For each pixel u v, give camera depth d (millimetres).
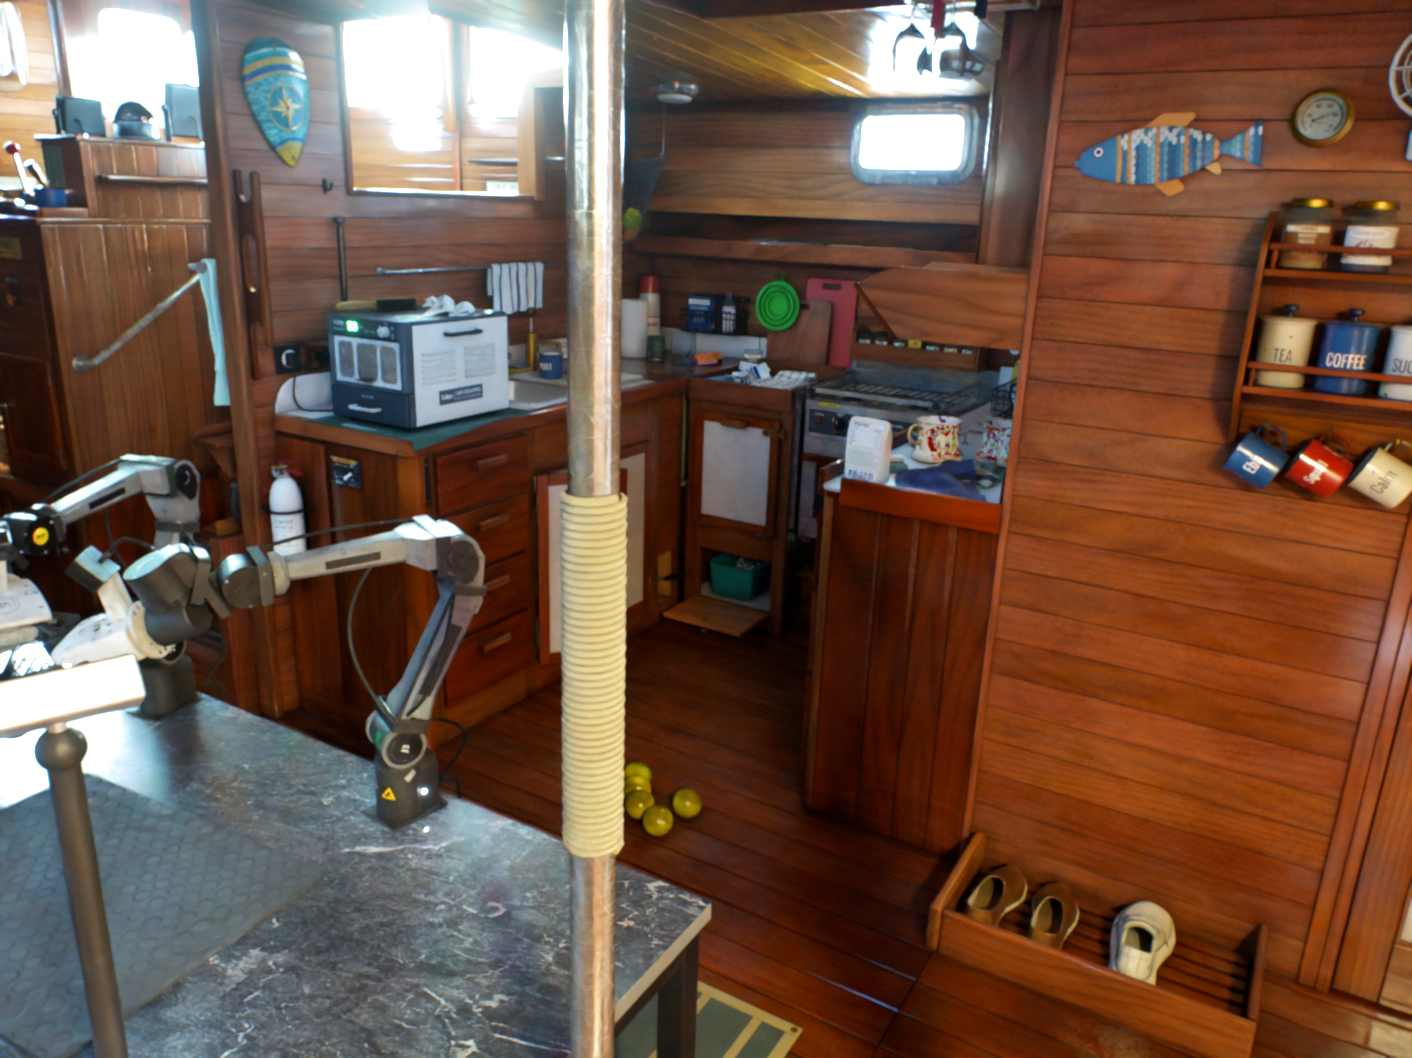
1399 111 1845
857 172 3830
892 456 2767
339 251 3053
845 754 2767
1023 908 2441
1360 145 1885
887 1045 2076
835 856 2673
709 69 3375
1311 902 2240
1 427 4339
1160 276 2105
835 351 4198
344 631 3138
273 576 1312
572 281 727
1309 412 2026
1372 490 1919
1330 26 1867
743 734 3270
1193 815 2327
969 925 2276
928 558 2512
